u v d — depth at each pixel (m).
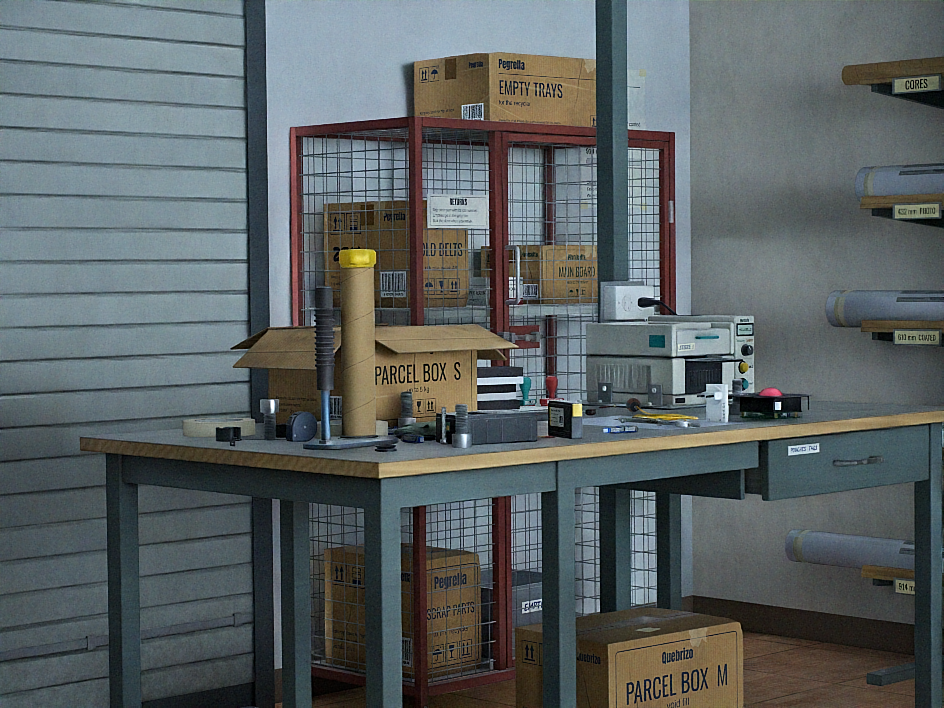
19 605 4.869
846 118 6.171
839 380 6.221
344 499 3.070
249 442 3.330
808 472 3.701
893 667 5.721
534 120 5.546
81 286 4.971
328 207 5.432
